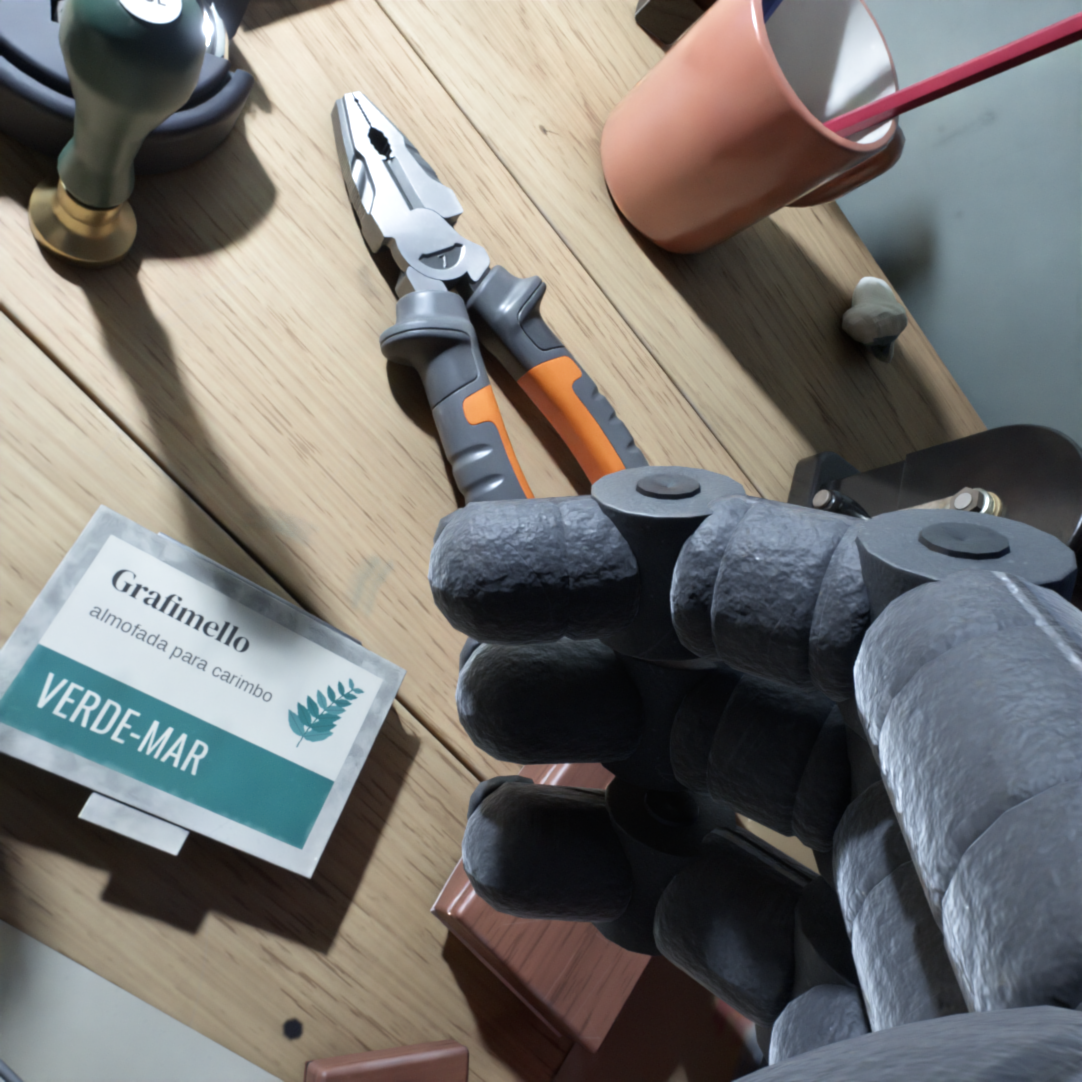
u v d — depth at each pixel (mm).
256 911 233
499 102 330
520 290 290
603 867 100
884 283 419
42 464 224
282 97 280
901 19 386
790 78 345
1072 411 465
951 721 55
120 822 207
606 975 257
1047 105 378
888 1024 65
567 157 344
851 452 409
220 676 224
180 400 246
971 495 295
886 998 67
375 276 287
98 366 235
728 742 92
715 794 95
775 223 409
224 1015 224
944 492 317
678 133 313
